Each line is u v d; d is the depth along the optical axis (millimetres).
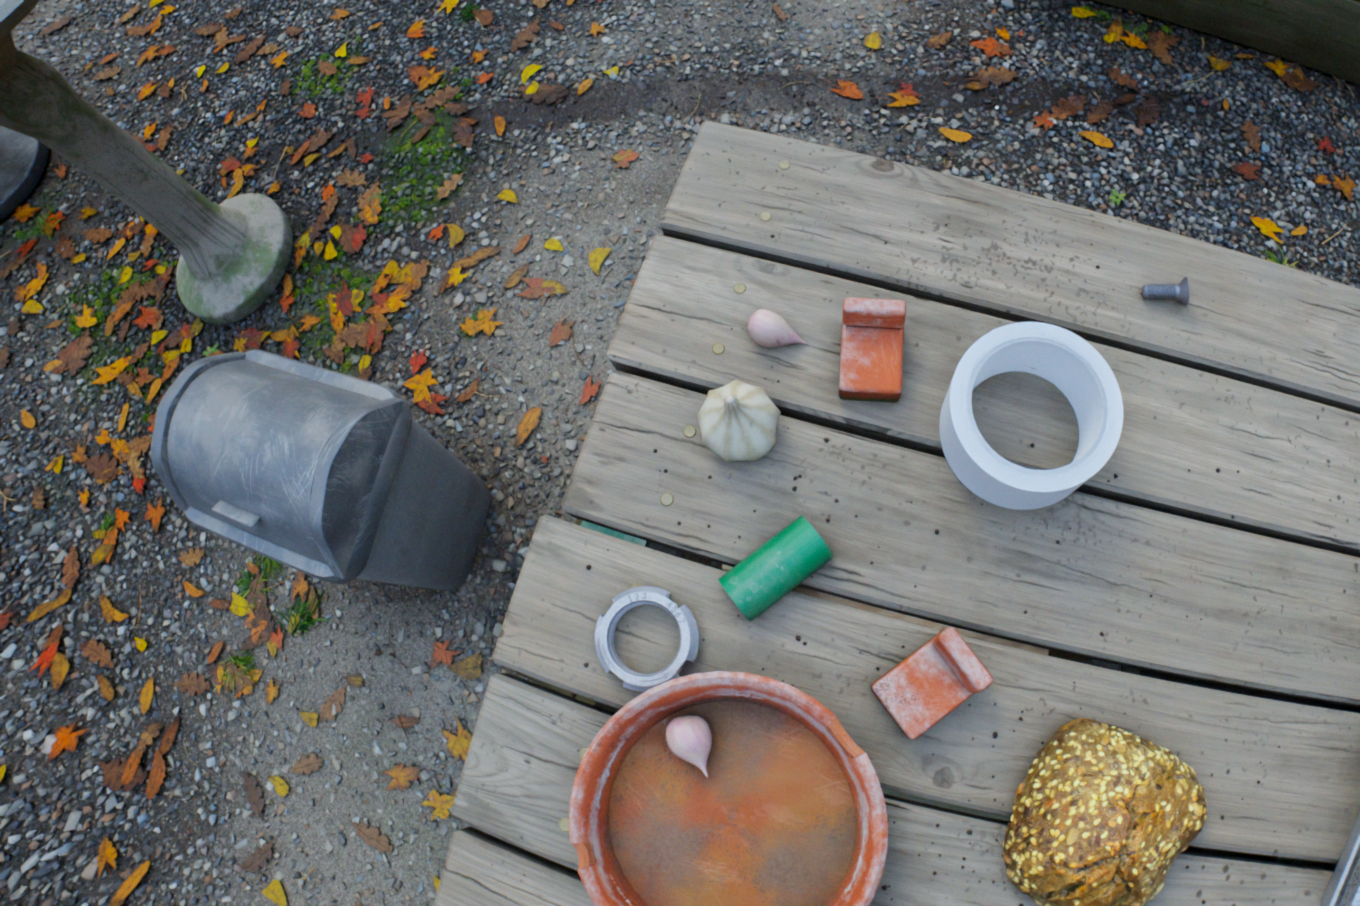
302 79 1655
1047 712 429
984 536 468
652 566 459
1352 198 1544
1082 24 1704
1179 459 486
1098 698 432
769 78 1627
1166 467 484
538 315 1422
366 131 1588
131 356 1373
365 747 1124
